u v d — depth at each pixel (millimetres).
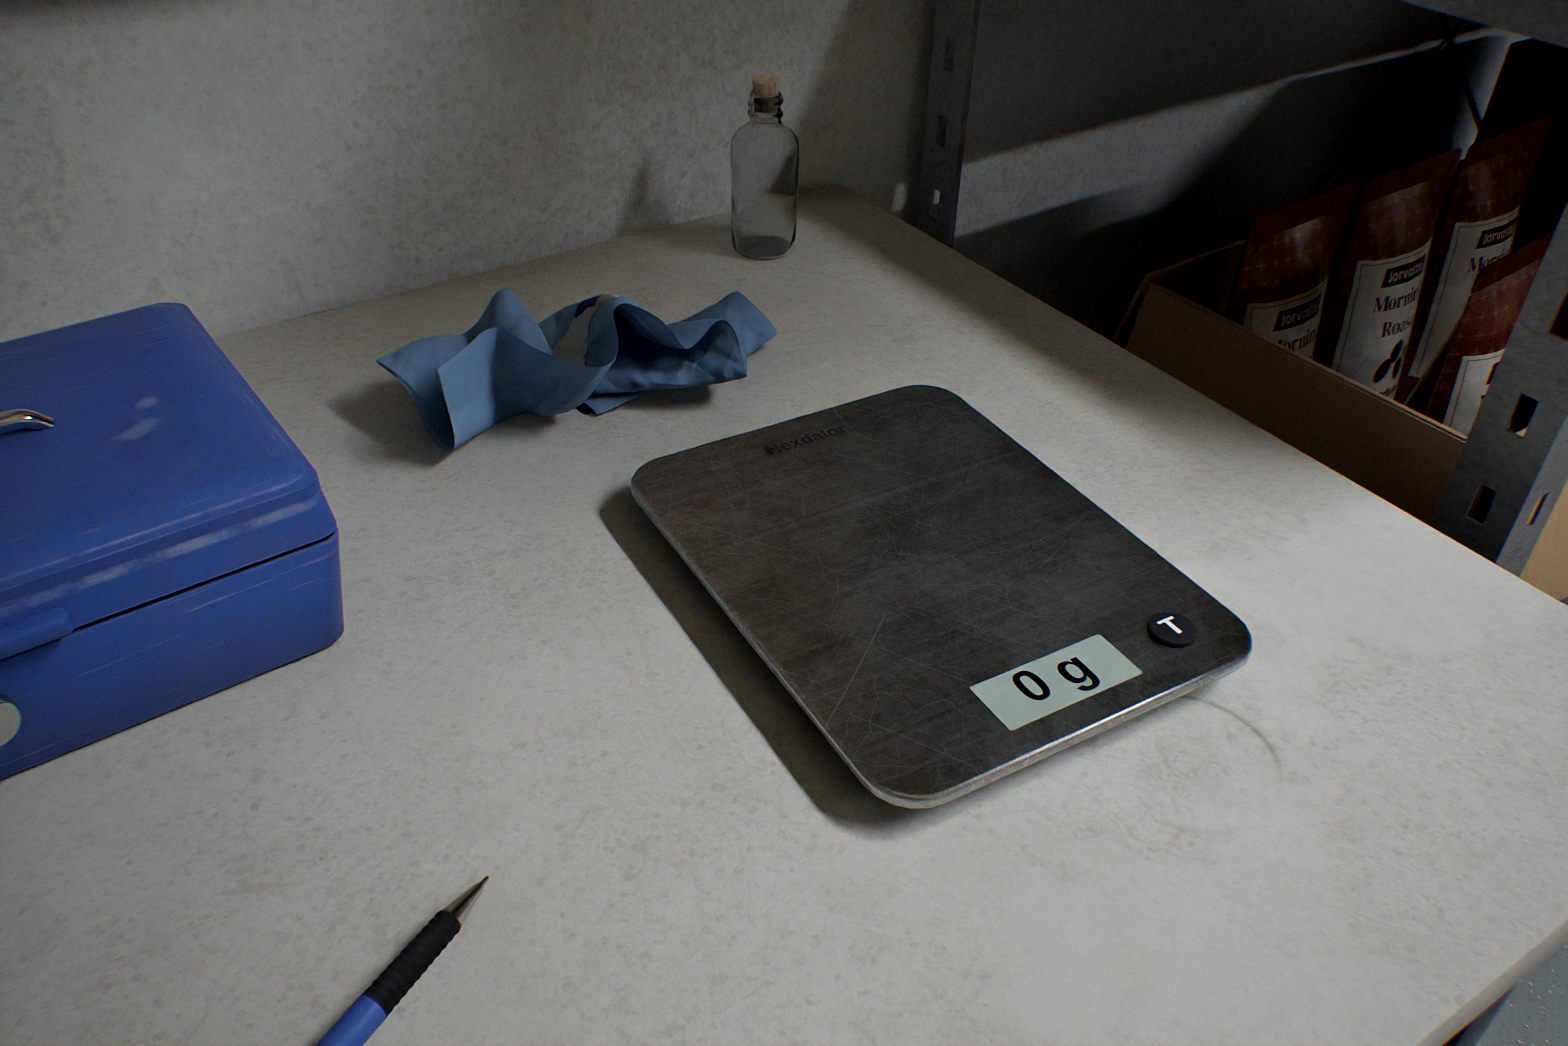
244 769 435
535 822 419
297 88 638
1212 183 1098
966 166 924
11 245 604
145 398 466
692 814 423
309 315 690
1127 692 447
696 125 779
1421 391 763
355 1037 349
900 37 829
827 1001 369
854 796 430
